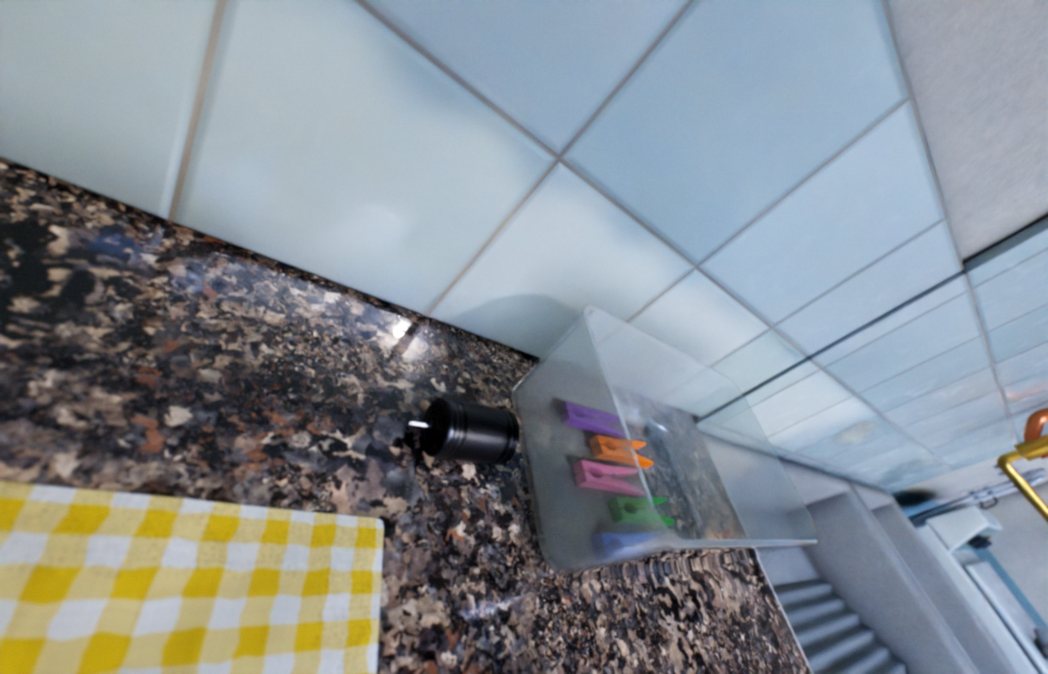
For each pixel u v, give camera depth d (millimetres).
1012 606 1357
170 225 224
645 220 282
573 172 244
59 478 145
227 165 205
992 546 2120
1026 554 2035
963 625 1125
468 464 265
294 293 251
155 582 145
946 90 260
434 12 174
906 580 886
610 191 259
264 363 215
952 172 315
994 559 2103
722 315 385
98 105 178
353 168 218
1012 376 666
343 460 214
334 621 172
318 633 166
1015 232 389
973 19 230
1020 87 269
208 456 176
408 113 202
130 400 170
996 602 1212
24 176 192
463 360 318
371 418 238
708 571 373
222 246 237
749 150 254
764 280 357
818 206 301
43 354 161
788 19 202
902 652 857
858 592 930
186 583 150
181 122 188
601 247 293
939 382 625
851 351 486
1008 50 248
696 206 280
